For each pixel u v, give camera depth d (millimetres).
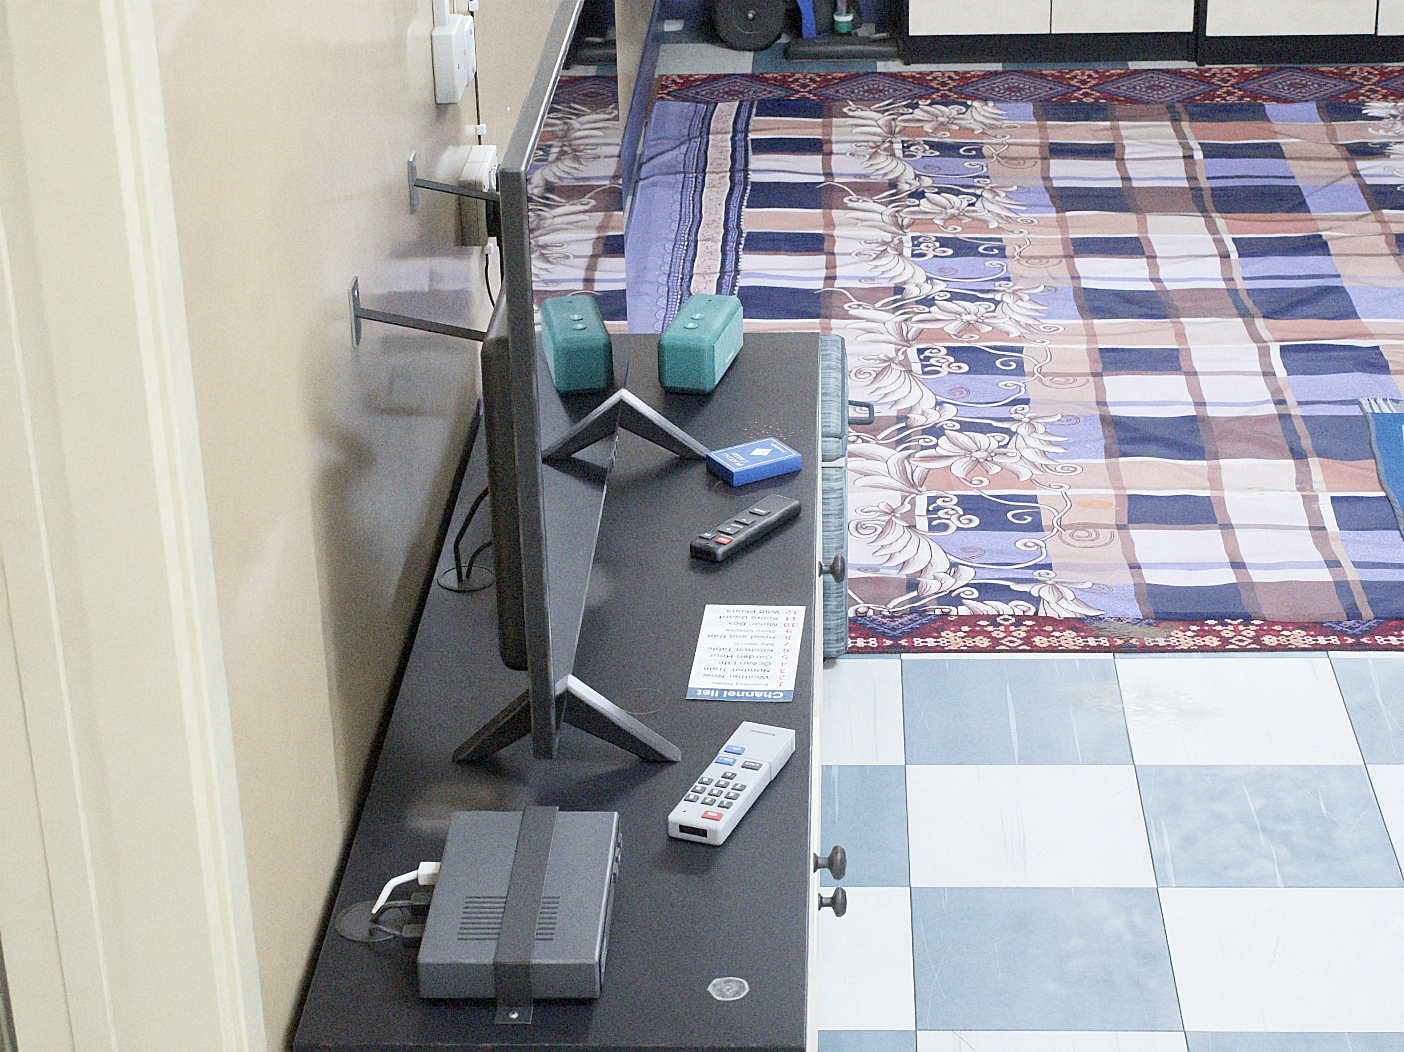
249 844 2205
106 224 1825
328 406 2549
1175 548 4266
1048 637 4015
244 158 2198
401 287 2970
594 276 2951
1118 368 4936
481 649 2898
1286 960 3264
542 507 2448
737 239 5614
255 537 2232
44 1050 2106
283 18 2352
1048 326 5131
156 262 1868
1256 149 6062
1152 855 3481
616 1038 2270
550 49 2649
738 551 3095
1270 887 3409
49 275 1842
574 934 2330
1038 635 4021
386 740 2728
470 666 2864
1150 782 3642
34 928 2060
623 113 5939
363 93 2741
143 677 1966
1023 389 4860
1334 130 6176
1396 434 4630
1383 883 3408
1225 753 3705
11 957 2071
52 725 1972
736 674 2831
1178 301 5230
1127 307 5207
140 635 1952
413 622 3041
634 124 6086
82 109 1793
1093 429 4692
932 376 4923
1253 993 3206
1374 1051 3098
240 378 2180
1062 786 3639
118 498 1908
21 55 1779
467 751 2679
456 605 2992
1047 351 5017
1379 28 6596
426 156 3151
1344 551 4241
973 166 6004
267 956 2271
